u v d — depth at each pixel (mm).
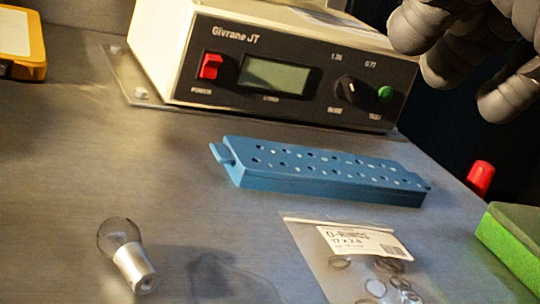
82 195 352
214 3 508
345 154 512
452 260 429
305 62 544
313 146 552
